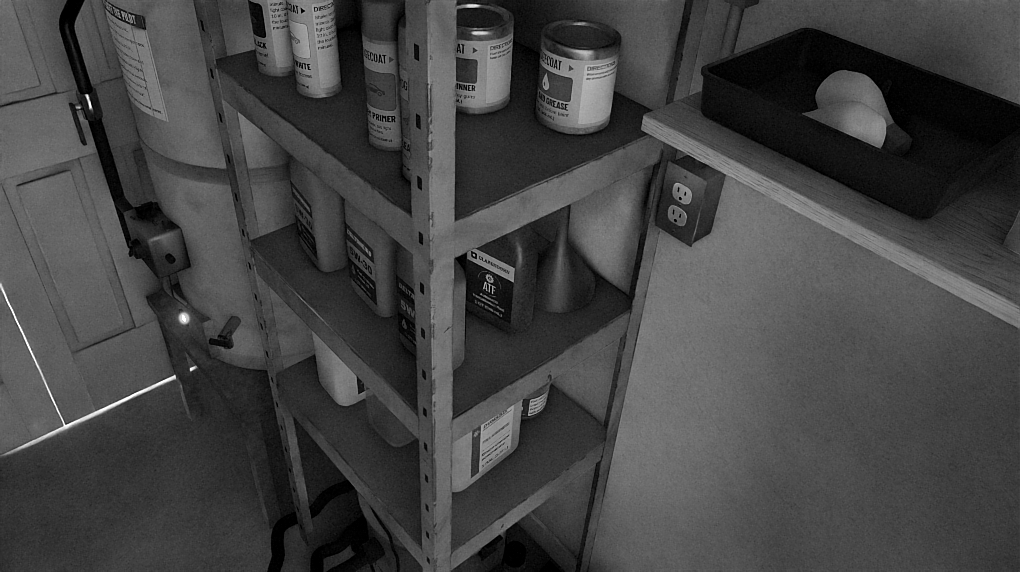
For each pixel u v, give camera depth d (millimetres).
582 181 1067
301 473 1917
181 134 1485
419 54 784
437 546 1320
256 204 1578
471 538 1402
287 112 1116
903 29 886
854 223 689
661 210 1205
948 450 1053
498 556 1858
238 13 1342
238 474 2194
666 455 1524
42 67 1766
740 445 1355
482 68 1099
